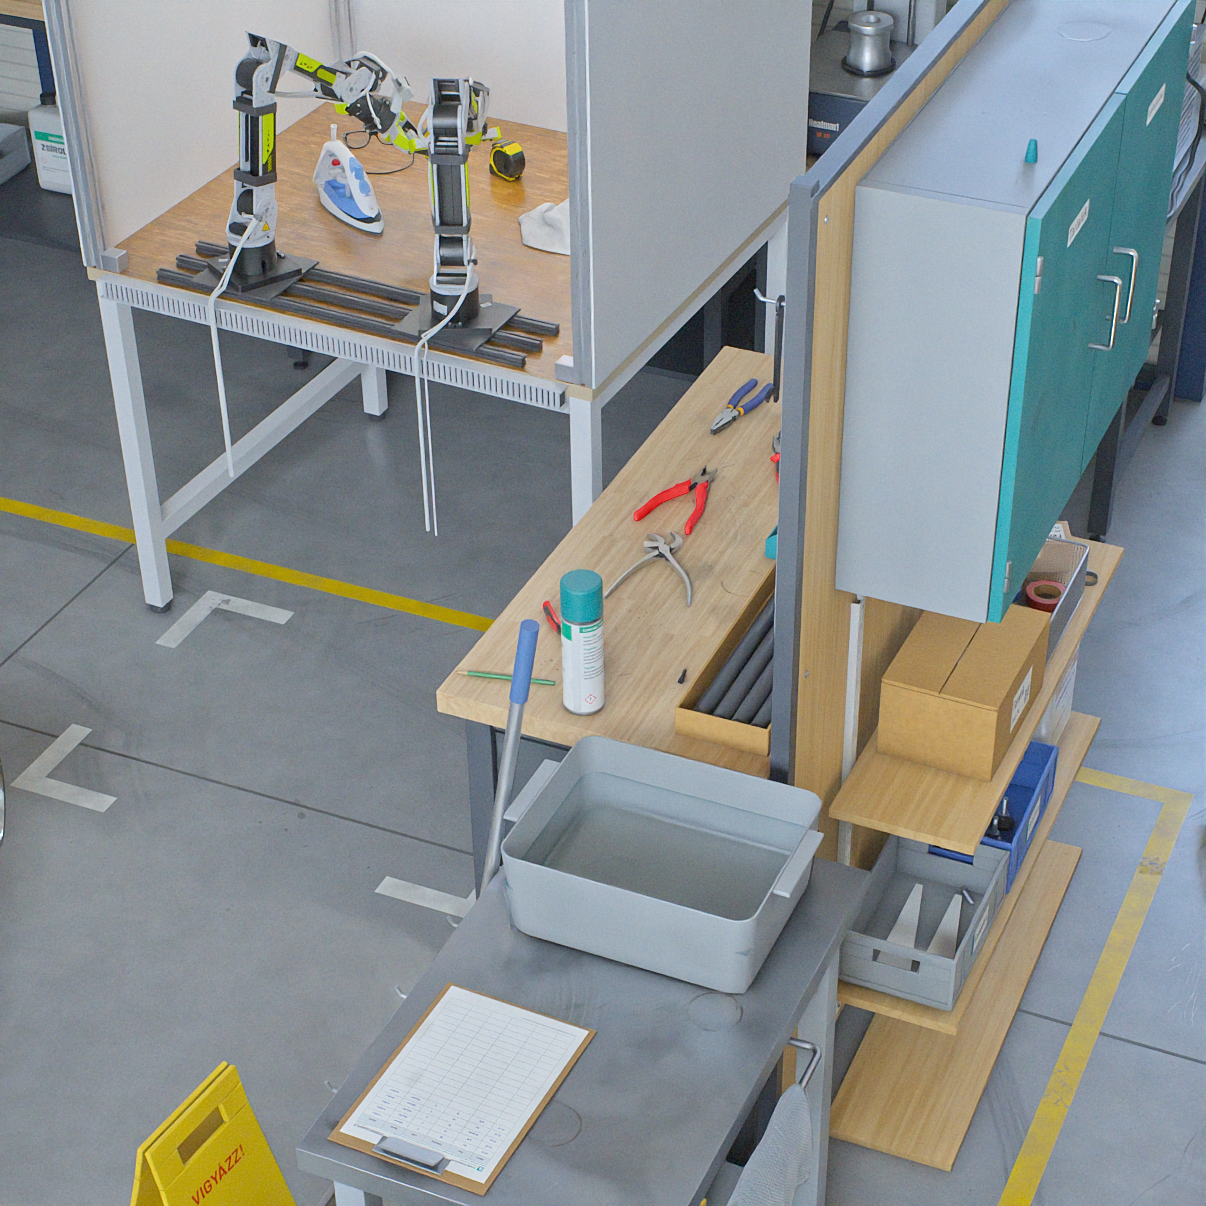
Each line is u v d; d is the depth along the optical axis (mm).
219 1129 3582
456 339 4723
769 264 5439
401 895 4769
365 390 6174
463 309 4733
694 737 3697
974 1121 4292
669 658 3865
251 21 5335
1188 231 5867
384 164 5418
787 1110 3284
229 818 4959
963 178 3225
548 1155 3136
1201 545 5754
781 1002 3359
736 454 4359
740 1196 3163
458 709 3800
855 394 3391
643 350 4797
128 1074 4388
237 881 4805
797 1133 3294
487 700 3778
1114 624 5498
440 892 4776
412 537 5789
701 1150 3142
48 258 6944
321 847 4886
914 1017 3993
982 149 3297
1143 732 5181
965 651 3893
